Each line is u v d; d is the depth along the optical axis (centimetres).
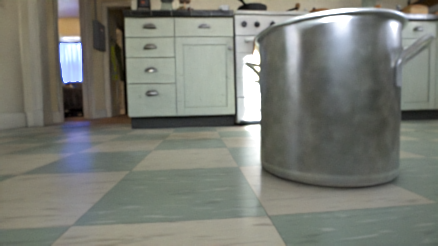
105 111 431.9
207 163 72.1
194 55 184.2
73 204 42.9
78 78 614.4
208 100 187.1
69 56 611.4
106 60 431.7
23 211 40.1
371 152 46.6
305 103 49.0
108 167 69.4
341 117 46.4
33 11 227.9
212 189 49.6
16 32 224.4
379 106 46.4
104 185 53.3
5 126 207.1
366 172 46.7
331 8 252.9
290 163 52.1
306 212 37.8
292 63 50.3
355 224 33.5
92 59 383.3
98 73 409.5
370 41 45.2
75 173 63.5
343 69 45.8
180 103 184.7
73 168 68.9
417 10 199.4
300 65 49.2
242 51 184.2
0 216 38.2
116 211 39.8
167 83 183.3
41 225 35.2
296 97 50.2
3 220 36.8
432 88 201.3
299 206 40.2
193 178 57.5
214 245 29.5
